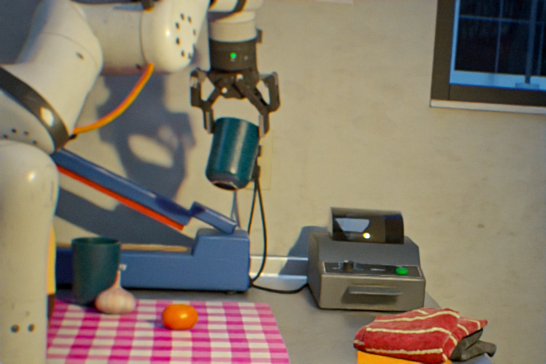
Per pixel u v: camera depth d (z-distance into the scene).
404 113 2.300
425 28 2.274
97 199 2.221
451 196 2.352
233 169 1.892
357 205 2.319
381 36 2.261
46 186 1.209
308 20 2.229
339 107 2.273
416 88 2.294
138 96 2.198
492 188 2.364
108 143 2.205
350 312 2.039
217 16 1.819
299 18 2.225
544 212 2.396
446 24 2.315
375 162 2.308
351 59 2.259
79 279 1.907
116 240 1.952
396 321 1.778
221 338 1.797
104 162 2.210
